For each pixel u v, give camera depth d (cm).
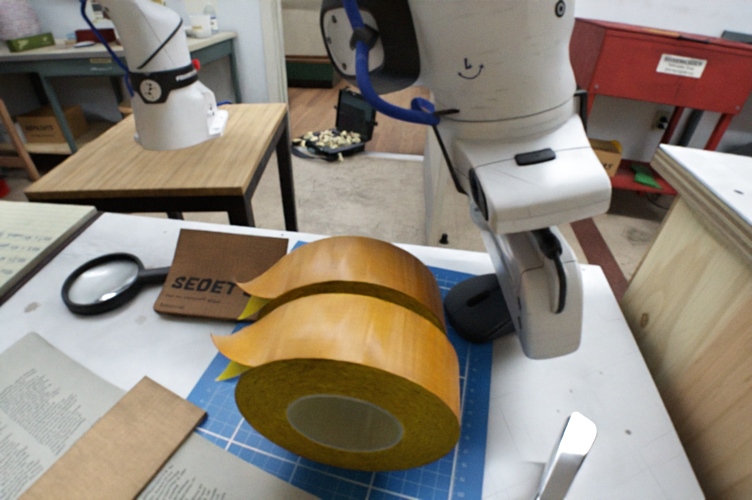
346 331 16.9
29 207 46.0
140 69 58.6
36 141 219.0
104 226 44.7
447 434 18.5
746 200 23.5
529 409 27.1
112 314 33.2
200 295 34.4
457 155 22.3
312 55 361.2
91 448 22.9
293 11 337.7
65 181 56.8
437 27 18.5
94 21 209.7
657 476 22.7
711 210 24.8
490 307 31.1
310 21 341.6
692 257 27.8
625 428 25.6
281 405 19.0
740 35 164.0
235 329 32.2
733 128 193.3
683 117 195.5
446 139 23.3
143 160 63.0
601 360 30.6
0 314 32.4
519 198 18.1
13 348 28.2
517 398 27.9
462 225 184.0
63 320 32.3
